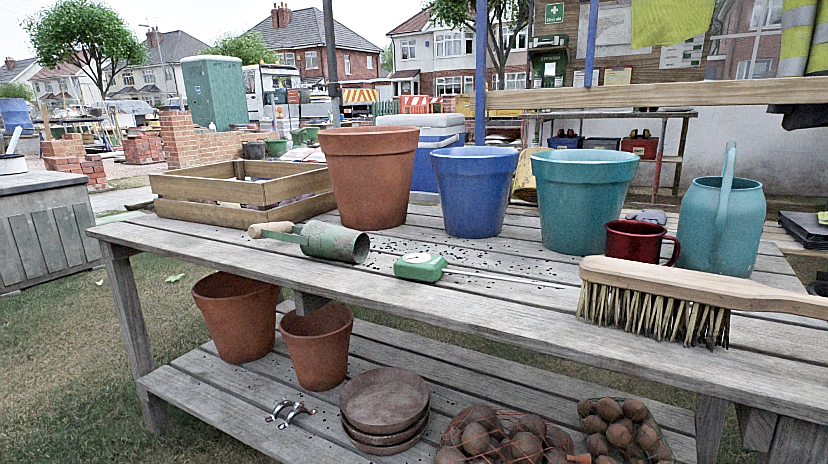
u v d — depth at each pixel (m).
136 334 1.167
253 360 1.243
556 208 0.780
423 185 1.982
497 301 0.628
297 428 0.980
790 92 1.178
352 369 1.190
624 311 0.534
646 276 0.504
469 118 9.427
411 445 0.906
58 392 1.449
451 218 0.914
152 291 2.223
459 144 2.015
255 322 1.200
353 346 1.302
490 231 0.908
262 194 0.965
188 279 2.378
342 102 13.208
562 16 3.891
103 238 1.050
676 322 0.497
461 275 0.725
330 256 0.792
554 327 0.552
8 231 2.204
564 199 0.762
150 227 1.108
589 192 0.739
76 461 1.171
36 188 2.268
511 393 1.071
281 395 1.093
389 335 1.356
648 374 0.471
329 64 1.830
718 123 3.587
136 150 7.308
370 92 14.359
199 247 0.917
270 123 11.672
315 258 0.830
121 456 1.185
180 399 1.092
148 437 1.234
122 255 1.089
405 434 0.881
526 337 0.535
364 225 0.988
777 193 3.537
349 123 9.323
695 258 0.676
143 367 1.195
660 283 0.493
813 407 0.402
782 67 1.235
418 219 1.075
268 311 1.228
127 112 20.201
